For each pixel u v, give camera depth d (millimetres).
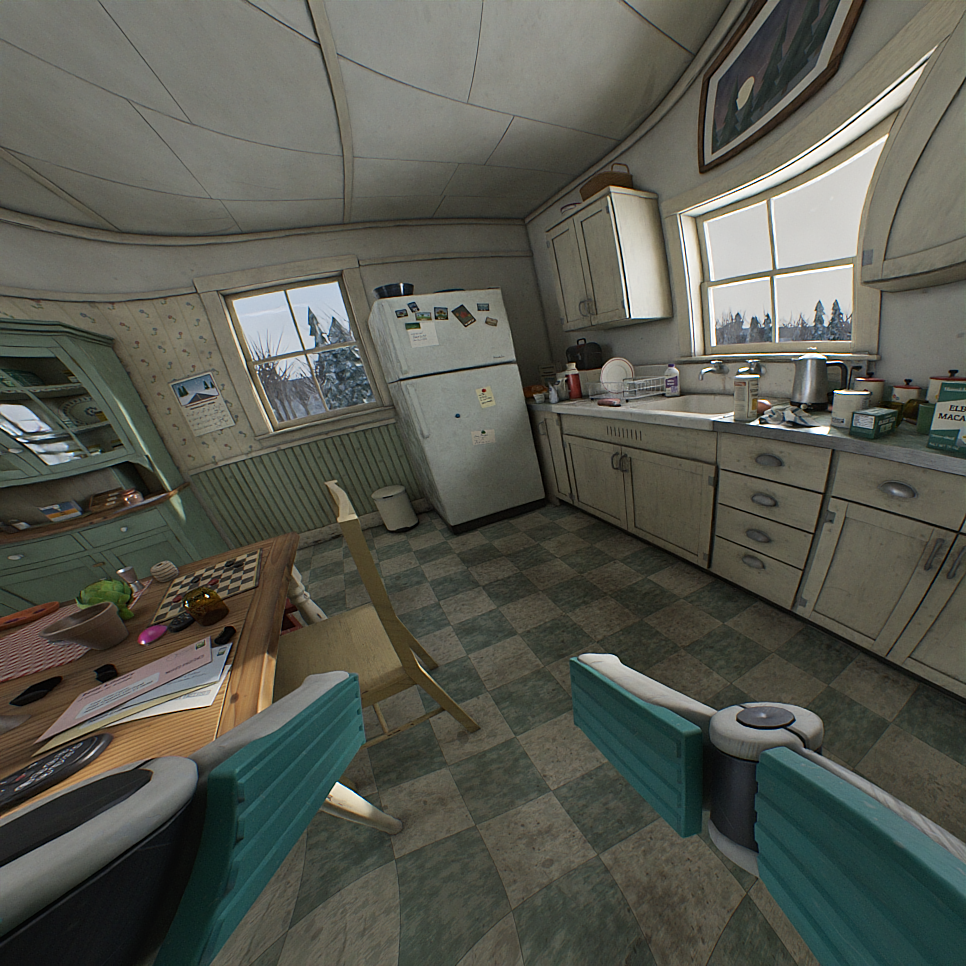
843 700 913
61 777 349
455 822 764
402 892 609
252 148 1119
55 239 1386
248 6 837
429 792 856
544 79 1023
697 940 510
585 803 789
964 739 713
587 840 688
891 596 861
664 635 1353
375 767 942
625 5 907
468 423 2163
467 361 2008
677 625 1392
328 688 74
